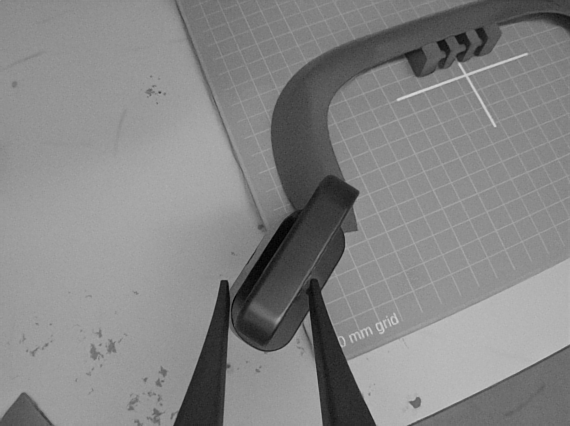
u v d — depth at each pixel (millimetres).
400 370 396
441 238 404
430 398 389
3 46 498
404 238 405
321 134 399
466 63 445
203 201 441
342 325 389
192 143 455
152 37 489
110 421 394
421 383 393
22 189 452
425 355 399
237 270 423
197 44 461
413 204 412
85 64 485
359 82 443
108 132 463
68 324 417
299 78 428
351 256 403
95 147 459
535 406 1197
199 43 462
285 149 414
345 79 404
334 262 231
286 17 465
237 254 427
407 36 407
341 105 438
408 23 426
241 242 430
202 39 463
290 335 223
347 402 151
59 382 404
